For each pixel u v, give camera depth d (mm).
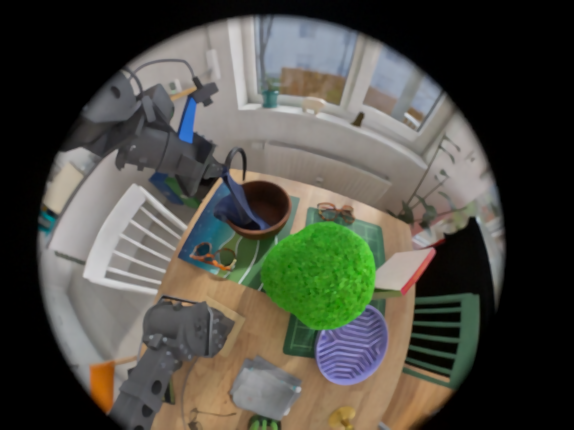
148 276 1063
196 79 82
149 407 54
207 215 428
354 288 160
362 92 361
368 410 197
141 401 51
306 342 294
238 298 338
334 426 185
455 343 245
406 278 221
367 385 235
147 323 136
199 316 178
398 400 579
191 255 357
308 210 432
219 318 258
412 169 512
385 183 598
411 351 493
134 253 1128
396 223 429
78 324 695
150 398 60
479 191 267
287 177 857
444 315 382
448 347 273
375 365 236
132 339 819
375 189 669
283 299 223
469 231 321
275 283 236
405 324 294
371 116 453
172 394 215
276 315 324
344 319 179
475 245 277
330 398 231
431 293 528
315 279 177
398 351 264
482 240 231
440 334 358
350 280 164
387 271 307
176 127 717
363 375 231
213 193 463
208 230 407
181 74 342
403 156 485
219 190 468
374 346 267
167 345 119
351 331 286
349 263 170
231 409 220
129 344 794
